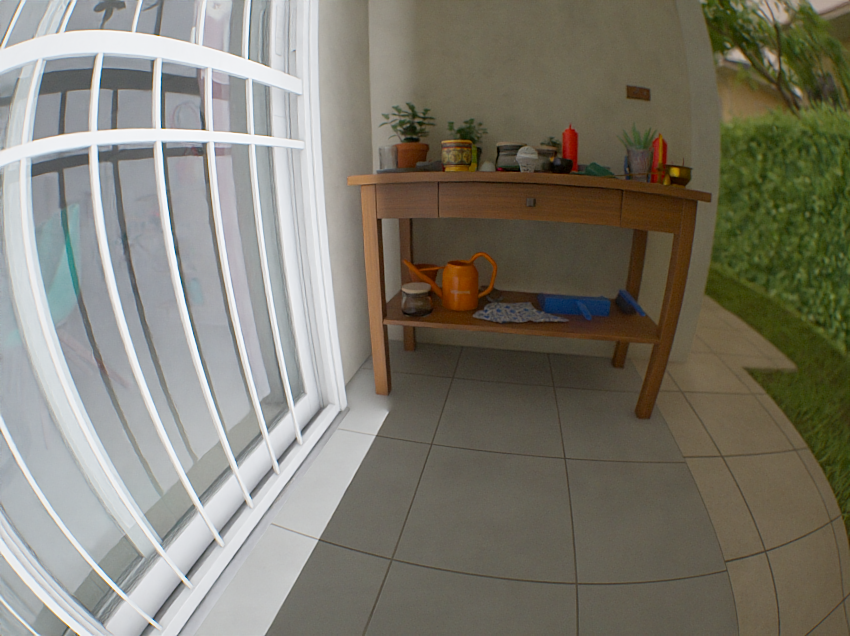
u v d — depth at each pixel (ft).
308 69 2.547
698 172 3.555
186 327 1.787
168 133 1.441
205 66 1.541
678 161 3.596
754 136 7.981
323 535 2.368
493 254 4.766
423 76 4.047
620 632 1.457
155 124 1.350
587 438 3.274
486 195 3.055
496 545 2.260
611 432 3.315
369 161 4.551
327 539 2.336
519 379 4.424
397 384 4.419
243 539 2.209
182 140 1.548
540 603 1.787
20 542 0.643
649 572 1.813
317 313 3.354
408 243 4.650
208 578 1.793
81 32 0.642
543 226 4.445
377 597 1.907
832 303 4.898
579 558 2.060
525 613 1.736
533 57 3.611
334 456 3.207
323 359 3.548
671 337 3.044
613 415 3.576
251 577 1.962
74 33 0.599
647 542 2.054
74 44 0.646
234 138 1.942
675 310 2.940
